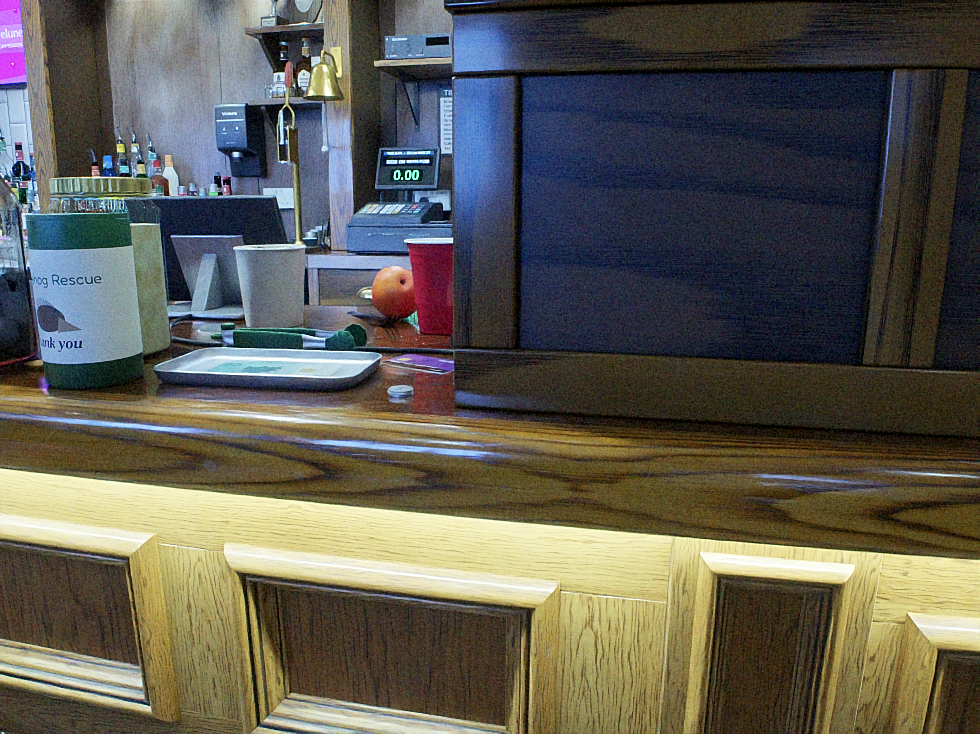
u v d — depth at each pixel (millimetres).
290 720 722
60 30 2946
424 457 521
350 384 628
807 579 544
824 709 564
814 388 515
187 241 1045
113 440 576
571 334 554
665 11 481
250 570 677
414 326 957
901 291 488
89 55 3120
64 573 770
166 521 710
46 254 593
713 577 559
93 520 730
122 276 629
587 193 529
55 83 2944
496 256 542
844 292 506
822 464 469
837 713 577
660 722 612
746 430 519
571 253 541
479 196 535
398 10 2845
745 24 472
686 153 508
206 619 727
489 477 513
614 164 520
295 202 2671
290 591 711
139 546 704
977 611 564
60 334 608
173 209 1024
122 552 706
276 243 1024
